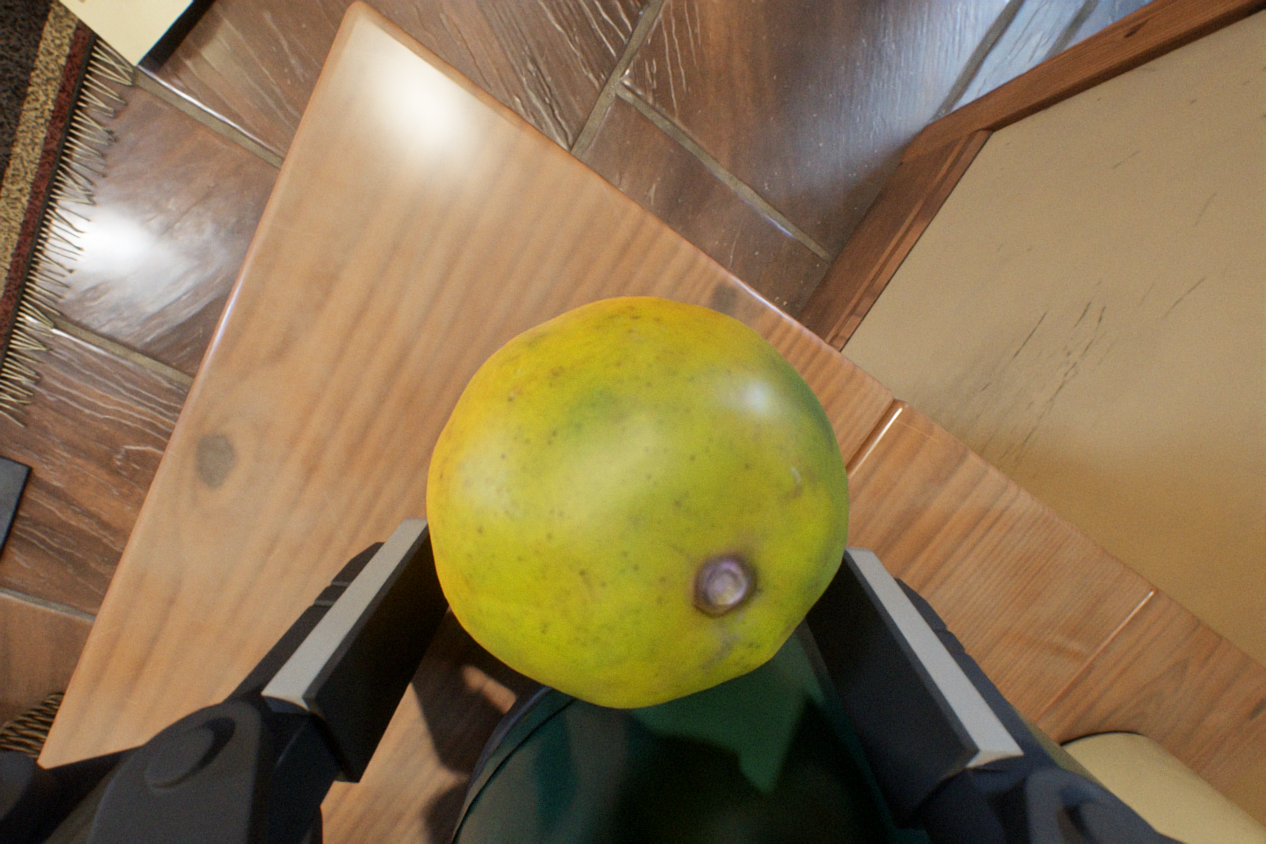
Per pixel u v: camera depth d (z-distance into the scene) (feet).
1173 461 1.011
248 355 0.308
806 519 0.179
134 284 2.265
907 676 0.186
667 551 0.166
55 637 2.716
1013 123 2.048
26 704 2.812
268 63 2.097
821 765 0.227
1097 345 1.271
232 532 0.342
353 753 0.186
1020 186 1.823
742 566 0.174
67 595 2.657
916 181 2.417
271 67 2.103
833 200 2.693
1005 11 2.550
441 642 0.399
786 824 0.207
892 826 0.202
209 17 2.018
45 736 2.592
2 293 2.170
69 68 1.969
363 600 0.200
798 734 0.243
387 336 0.319
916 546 0.455
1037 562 0.489
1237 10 1.353
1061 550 0.489
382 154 0.287
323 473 0.339
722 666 0.194
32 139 2.026
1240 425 0.947
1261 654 0.787
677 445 0.165
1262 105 1.205
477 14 2.170
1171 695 0.603
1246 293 1.044
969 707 0.167
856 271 2.502
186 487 0.327
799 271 2.790
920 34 2.507
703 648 0.183
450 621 0.394
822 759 0.230
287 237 0.292
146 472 2.529
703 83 2.404
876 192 2.720
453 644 0.402
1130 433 1.105
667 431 0.166
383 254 0.303
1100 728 0.600
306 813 0.166
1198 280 1.138
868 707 0.212
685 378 0.174
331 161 0.284
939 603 0.483
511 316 0.328
